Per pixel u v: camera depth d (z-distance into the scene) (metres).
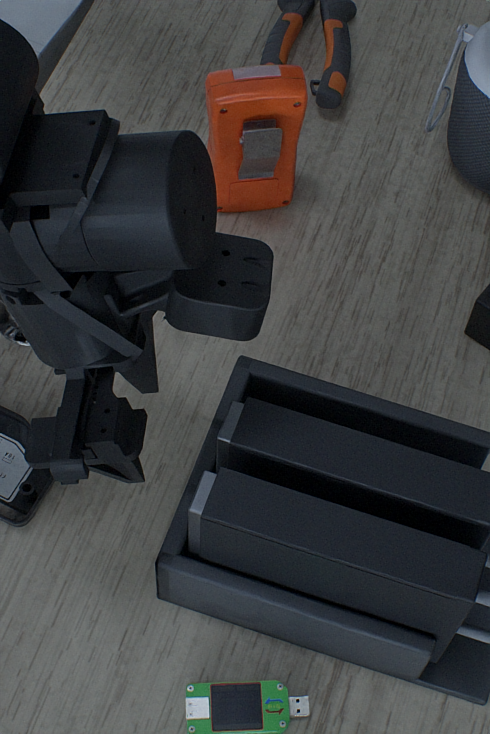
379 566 0.654
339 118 0.963
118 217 0.535
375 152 0.948
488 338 0.853
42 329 0.608
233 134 0.832
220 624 0.760
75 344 0.616
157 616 0.761
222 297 0.593
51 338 0.613
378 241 0.907
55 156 0.539
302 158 0.942
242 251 0.614
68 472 0.600
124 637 0.753
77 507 0.795
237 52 0.994
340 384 0.846
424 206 0.924
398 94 0.978
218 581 0.711
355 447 0.688
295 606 0.705
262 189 0.891
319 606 0.706
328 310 0.875
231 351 0.856
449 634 0.694
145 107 0.961
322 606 0.706
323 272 0.891
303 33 1.007
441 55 1.002
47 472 0.802
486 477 0.681
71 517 0.791
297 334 0.865
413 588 0.654
